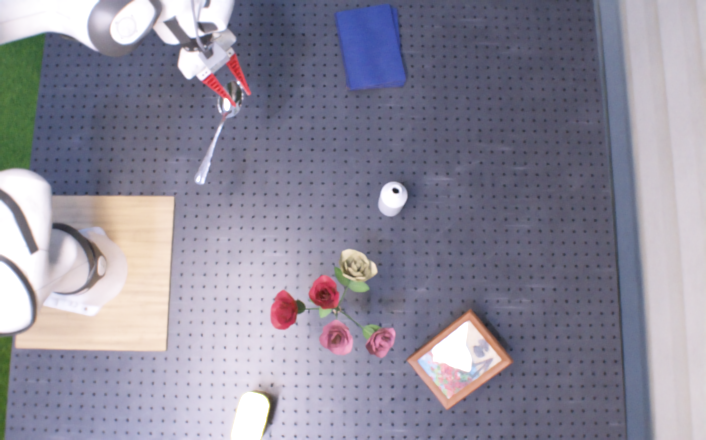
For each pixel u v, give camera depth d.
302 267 1.276
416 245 1.287
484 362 1.186
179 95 1.345
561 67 1.366
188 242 1.284
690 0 1.268
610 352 1.249
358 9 1.364
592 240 1.292
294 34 1.374
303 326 1.254
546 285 1.274
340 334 1.022
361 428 1.217
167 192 1.304
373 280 1.273
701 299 1.214
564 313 1.263
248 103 1.343
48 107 1.338
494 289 1.271
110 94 1.344
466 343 1.194
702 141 1.224
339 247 1.285
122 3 0.780
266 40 1.371
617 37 1.624
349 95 1.348
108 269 1.190
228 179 1.310
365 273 1.067
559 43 1.376
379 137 1.331
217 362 1.239
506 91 1.353
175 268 1.274
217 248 1.282
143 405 1.221
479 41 1.375
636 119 1.500
